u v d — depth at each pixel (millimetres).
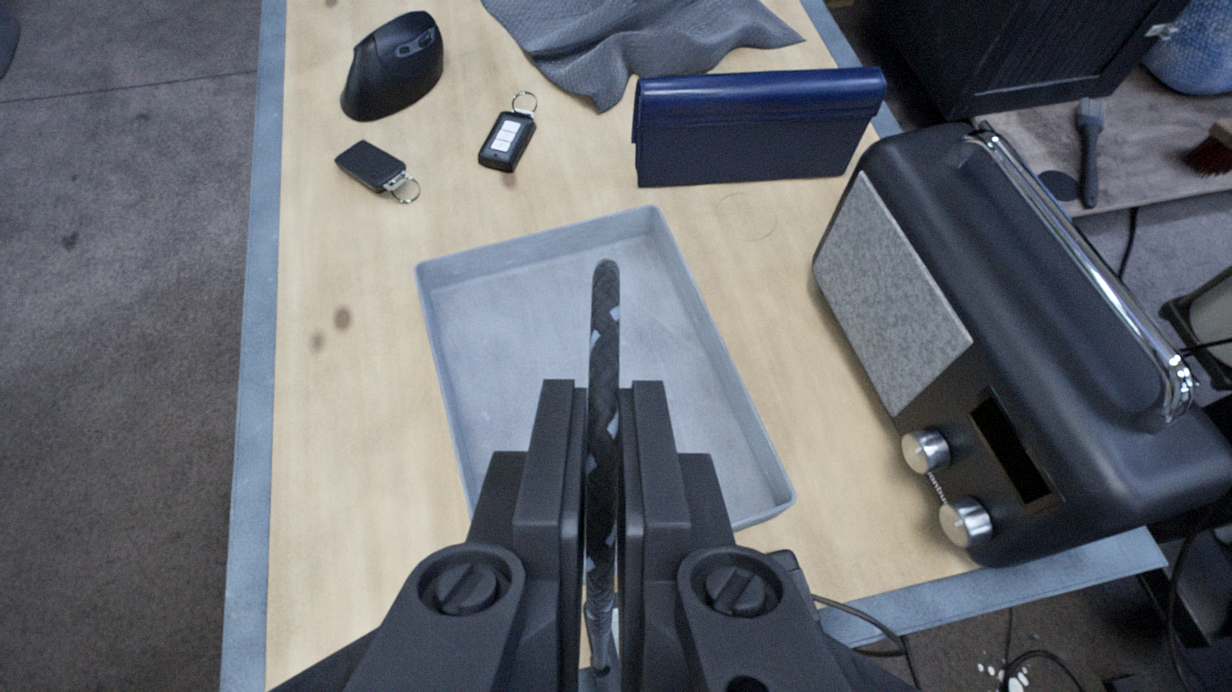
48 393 1232
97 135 1561
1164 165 1387
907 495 446
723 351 456
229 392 1240
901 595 414
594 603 116
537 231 552
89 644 1024
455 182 577
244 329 499
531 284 521
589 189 576
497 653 57
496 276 523
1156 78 1525
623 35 620
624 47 627
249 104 1623
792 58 669
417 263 485
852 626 404
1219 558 939
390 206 562
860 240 426
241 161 1530
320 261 532
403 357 491
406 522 431
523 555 71
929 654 1042
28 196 1465
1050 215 327
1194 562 935
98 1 1811
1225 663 1044
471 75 647
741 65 662
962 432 376
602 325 108
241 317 1322
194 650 1023
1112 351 327
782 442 464
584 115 622
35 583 1067
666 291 520
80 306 1327
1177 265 1435
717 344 464
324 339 497
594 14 651
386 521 431
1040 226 366
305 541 423
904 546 430
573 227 508
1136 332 297
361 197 567
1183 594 870
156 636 1032
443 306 509
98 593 1061
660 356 491
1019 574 421
